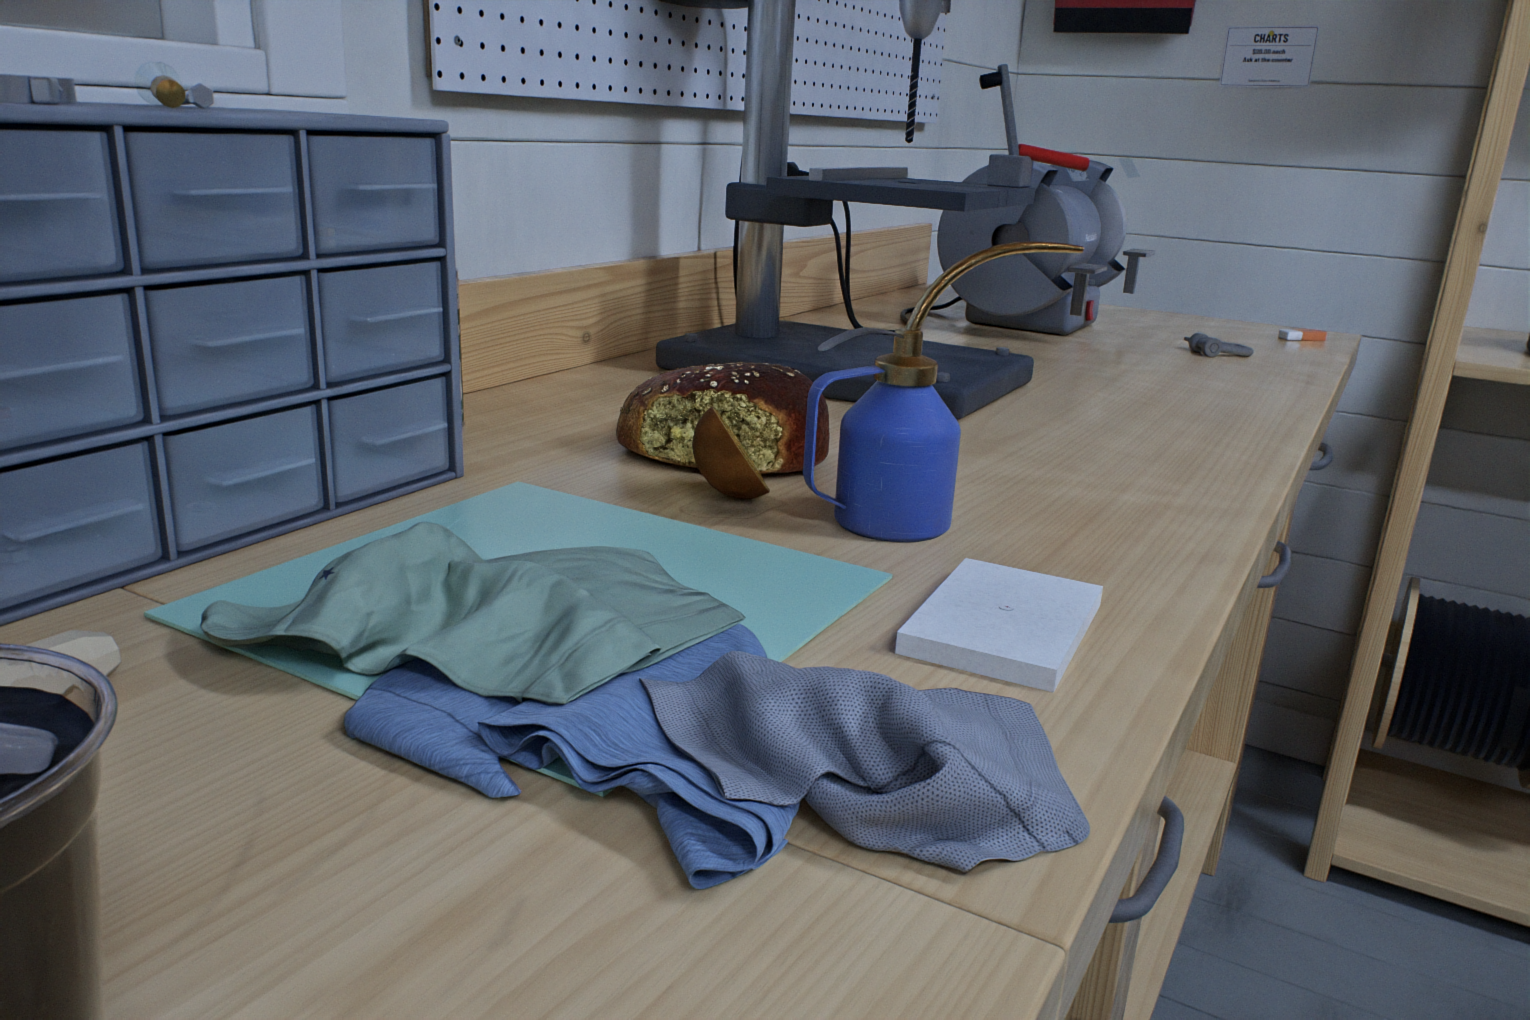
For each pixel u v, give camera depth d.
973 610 0.598
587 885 0.388
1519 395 1.931
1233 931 1.760
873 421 0.710
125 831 0.404
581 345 1.169
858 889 0.394
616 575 0.598
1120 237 1.628
